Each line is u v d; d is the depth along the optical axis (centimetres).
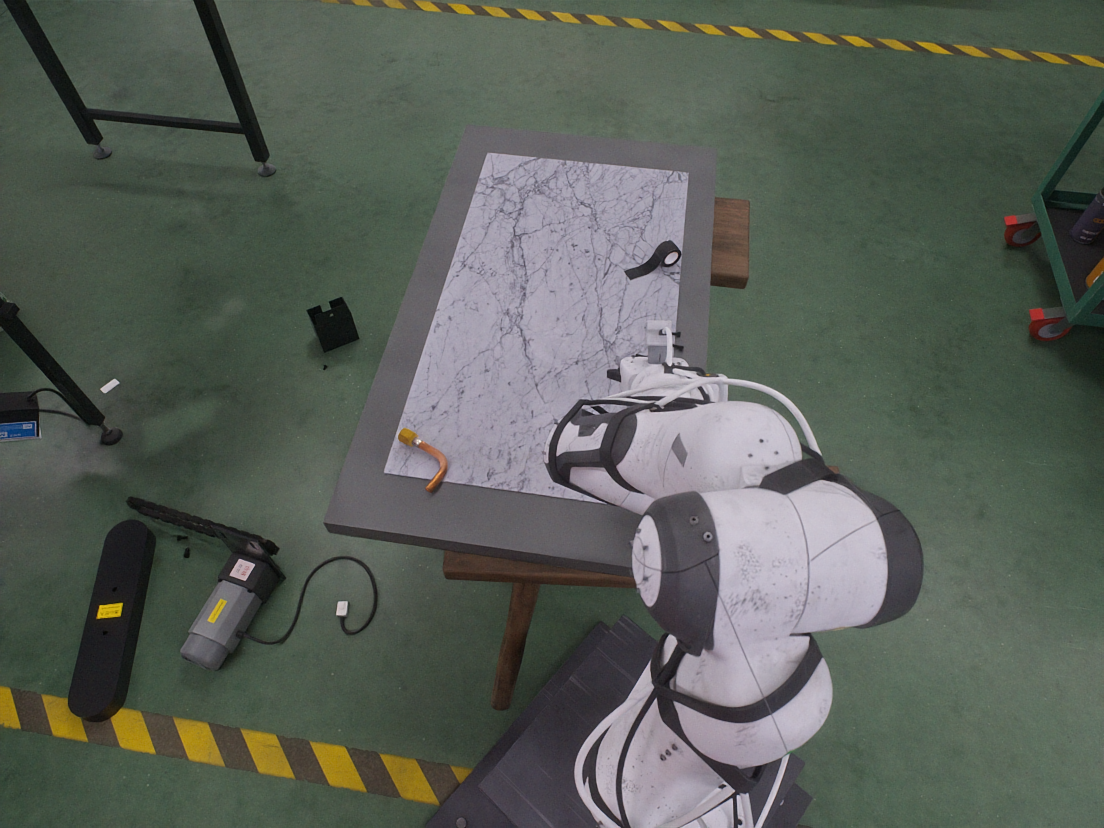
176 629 165.4
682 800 71.9
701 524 53.4
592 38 300.3
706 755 62.9
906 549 54.8
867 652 162.6
